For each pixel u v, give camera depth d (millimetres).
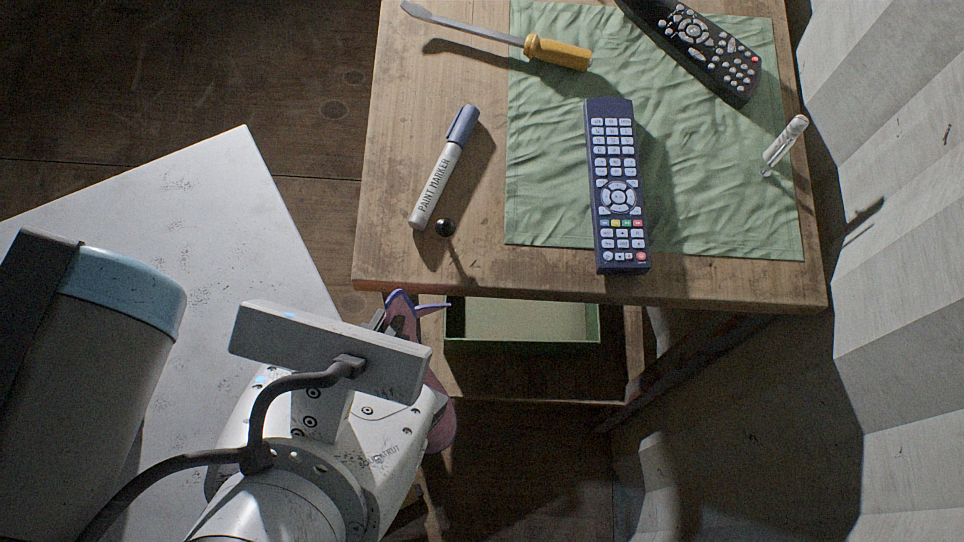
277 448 330
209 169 696
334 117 1810
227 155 703
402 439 373
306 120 1802
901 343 591
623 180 694
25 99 1777
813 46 756
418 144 720
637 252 667
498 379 1277
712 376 988
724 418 948
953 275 526
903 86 645
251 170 699
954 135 584
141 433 604
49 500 259
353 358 323
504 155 722
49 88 1792
